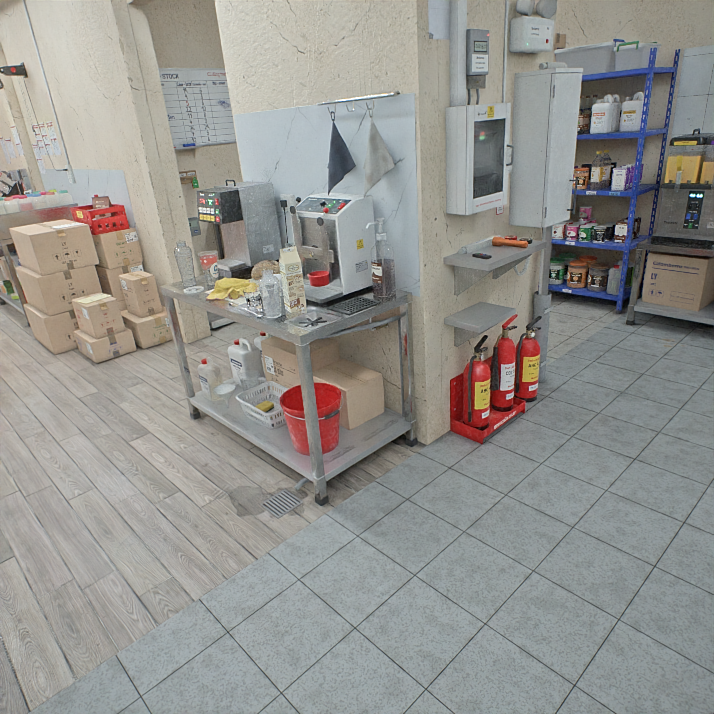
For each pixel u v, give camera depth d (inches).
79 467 108.12
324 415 92.09
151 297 167.03
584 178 158.75
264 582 77.08
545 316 119.28
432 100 82.67
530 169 99.05
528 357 113.86
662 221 147.44
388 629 68.45
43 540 88.89
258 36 101.90
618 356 135.97
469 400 103.55
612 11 153.64
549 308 118.94
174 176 151.66
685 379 122.40
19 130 224.62
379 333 105.14
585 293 168.43
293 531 86.33
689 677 59.91
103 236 168.32
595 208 175.46
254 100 109.21
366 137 90.49
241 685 63.04
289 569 78.98
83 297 162.56
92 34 152.31
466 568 76.62
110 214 177.53
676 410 110.69
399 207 90.35
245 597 74.86
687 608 67.95
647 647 63.55
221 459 106.83
